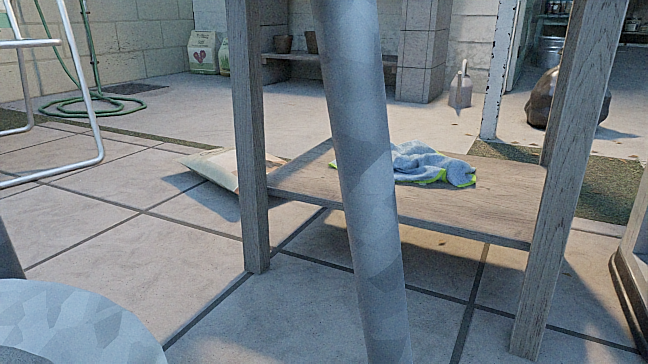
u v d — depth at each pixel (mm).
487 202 760
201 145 1657
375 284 179
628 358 660
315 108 2268
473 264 898
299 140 1723
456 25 2639
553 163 545
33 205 1152
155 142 1693
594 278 853
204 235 1009
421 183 841
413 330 714
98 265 888
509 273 867
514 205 749
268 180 851
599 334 706
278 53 2781
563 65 862
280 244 974
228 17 690
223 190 1254
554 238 575
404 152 966
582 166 531
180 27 3398
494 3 2507
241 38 692
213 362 647
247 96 725
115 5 2862
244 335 701
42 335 254
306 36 2731
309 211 1130
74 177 1341
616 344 689
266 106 2308
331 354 663
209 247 958
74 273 861
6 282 281
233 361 649
